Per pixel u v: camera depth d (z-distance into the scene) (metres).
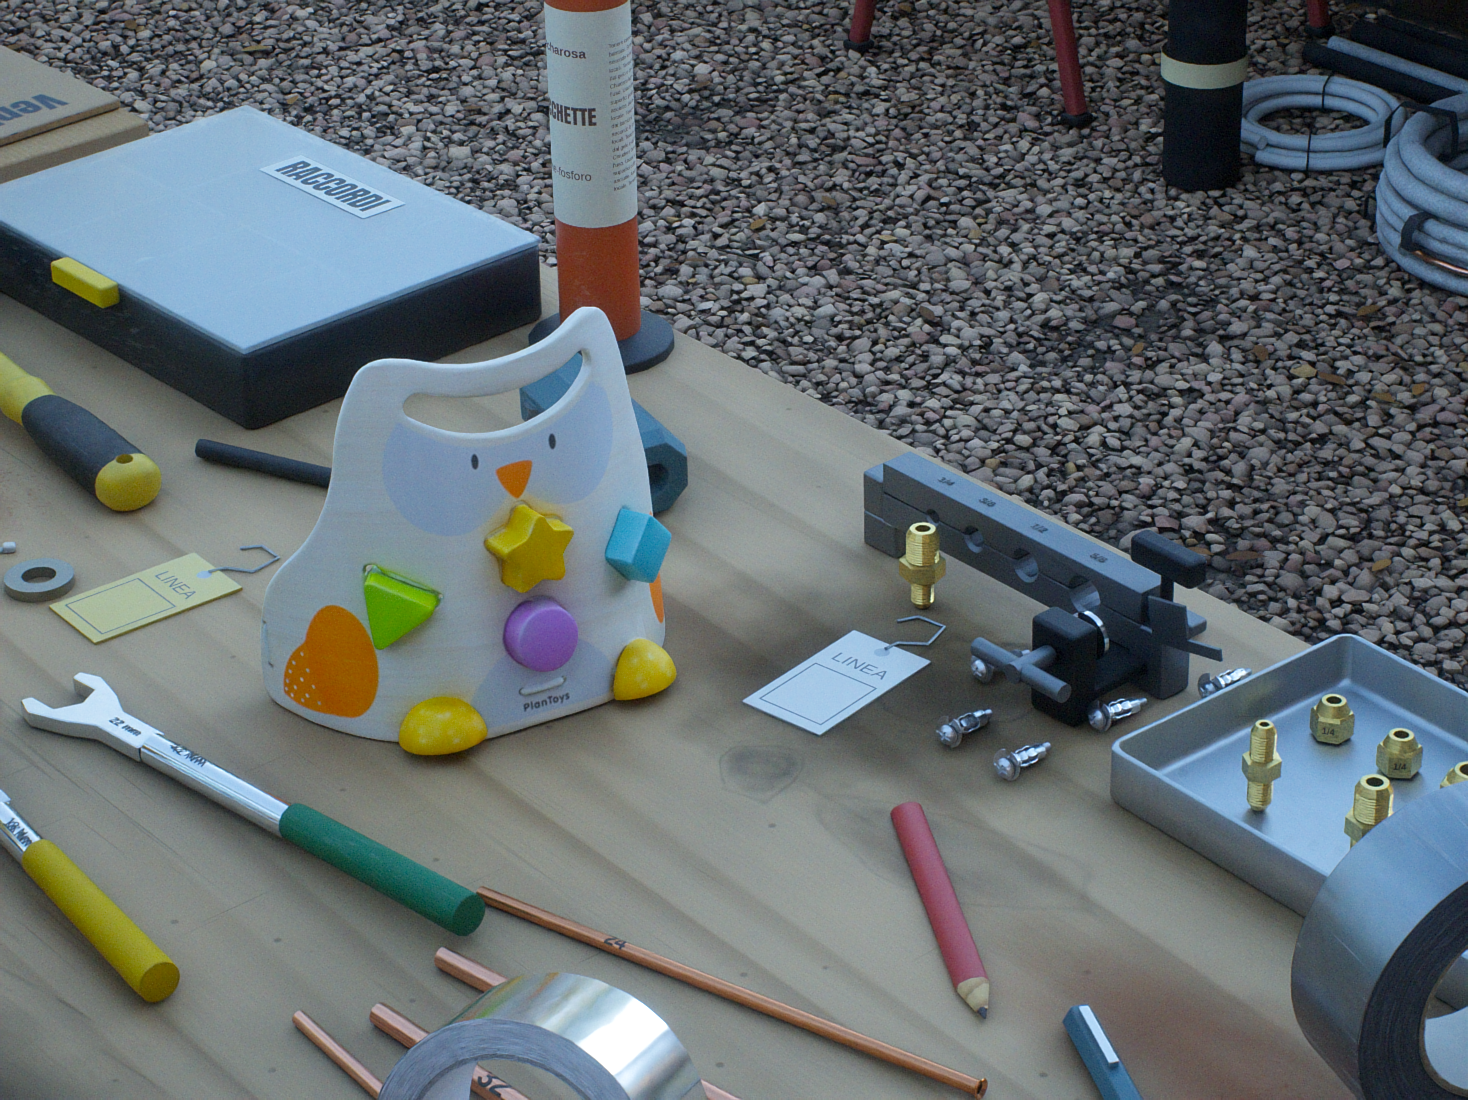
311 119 4.453
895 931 1.390
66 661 1.590
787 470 1.743
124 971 1.354
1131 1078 1.303
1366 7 4.749
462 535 1.486
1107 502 3.506
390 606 1.484
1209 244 4.059
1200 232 4.087
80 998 1.360
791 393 1.819
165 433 1.793
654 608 1.574
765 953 1.378
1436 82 4.460
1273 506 3.503
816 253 4.047
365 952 1.384
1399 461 3.564
